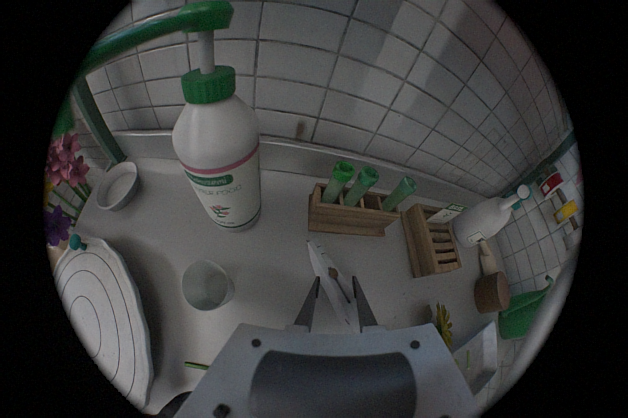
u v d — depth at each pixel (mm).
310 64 168
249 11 104
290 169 276
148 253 154
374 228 254
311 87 196
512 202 169
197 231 193
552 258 148
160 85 155
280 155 249
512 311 174
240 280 178
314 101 214
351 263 223
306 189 273
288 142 236
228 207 151
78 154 193
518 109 143
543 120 126
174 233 181
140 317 89
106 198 158
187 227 191
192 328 130
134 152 208
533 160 227
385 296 206
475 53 108
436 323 191
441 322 155
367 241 248
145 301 123
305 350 73
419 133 247
